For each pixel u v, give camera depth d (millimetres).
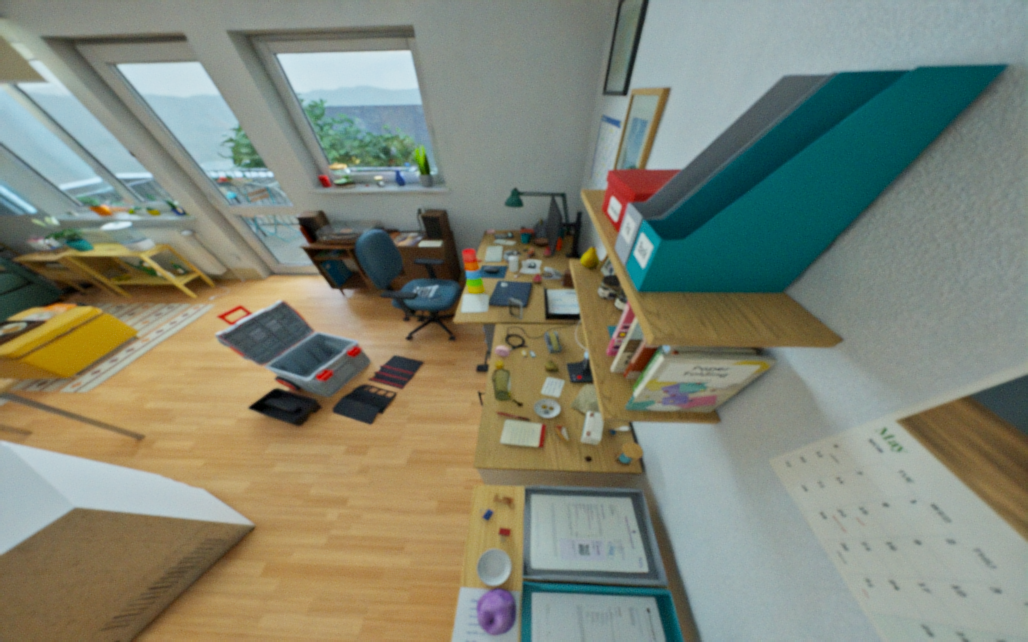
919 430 304
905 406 319
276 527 1443
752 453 531
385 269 2159
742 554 549
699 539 683
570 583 770
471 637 696
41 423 1930
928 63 308
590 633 695
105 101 2103
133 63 2007
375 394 2042
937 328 296
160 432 1864
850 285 377
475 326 2658
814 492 411
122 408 2014
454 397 2042
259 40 1921
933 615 290
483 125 2107
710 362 473
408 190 2457
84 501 903
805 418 432
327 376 1931
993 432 256
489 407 1182
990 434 257
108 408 2015
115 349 2483
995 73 253
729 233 385
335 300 3031
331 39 1893
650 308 440
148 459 1726
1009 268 252
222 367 2304
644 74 1100
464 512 1481
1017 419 243
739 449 563
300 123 2277
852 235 376
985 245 266
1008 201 254
